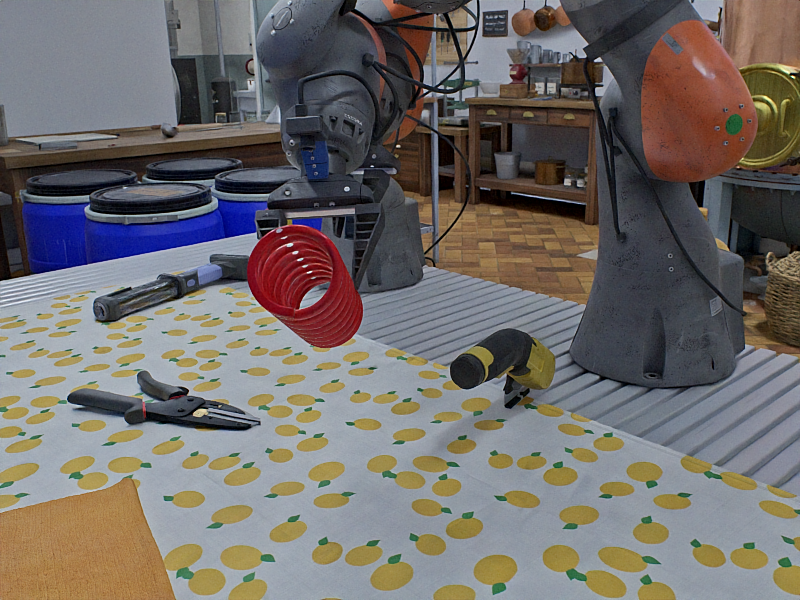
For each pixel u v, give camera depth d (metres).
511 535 0.795
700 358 1.130
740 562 0.748
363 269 0.827
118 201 2.709
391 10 1.075
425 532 0.803
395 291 1.607
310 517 0.833
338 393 1.133
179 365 1.249
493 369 0.920
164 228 2.725
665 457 0.938
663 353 1.132
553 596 0.706
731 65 1.018
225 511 0.848
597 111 1.094
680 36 1.003
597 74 5.941
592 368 1.179
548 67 6.725
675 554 0.761
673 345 1.124
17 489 0.903
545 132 6.890
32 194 3.149
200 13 10.883
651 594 0.706
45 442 1.011
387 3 1.077
